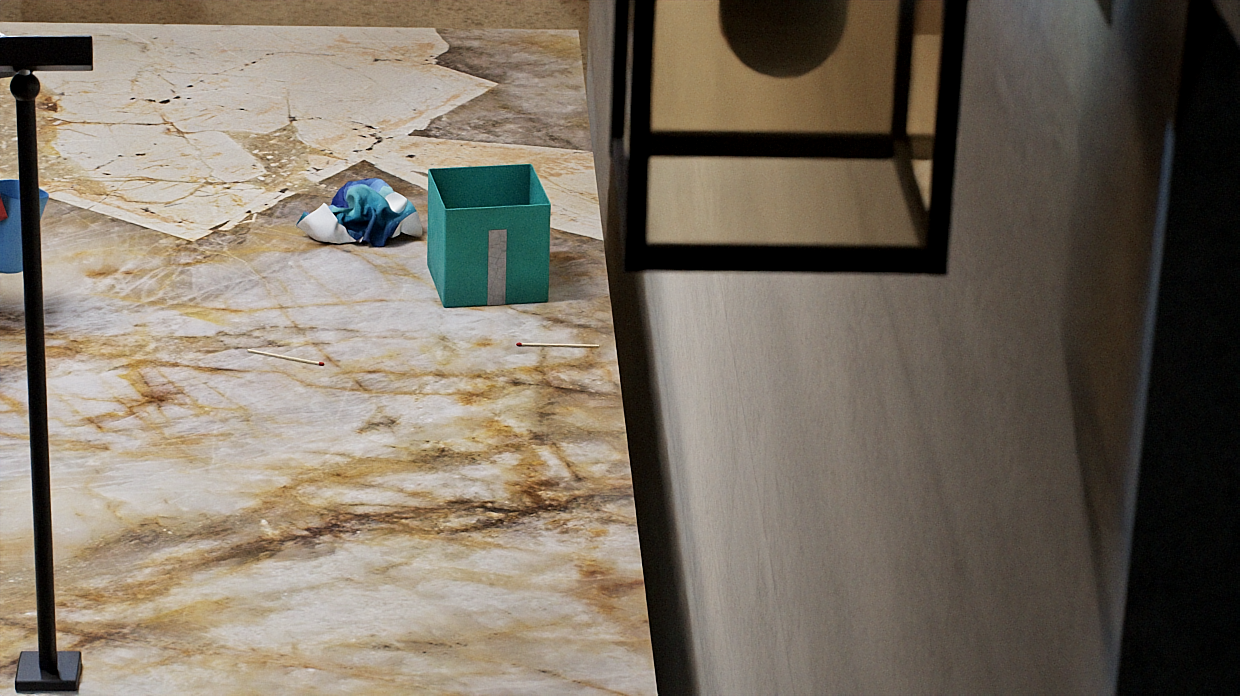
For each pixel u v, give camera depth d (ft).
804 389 9.038
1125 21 5.000
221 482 12.816
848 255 5.260
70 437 13.098
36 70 10.671
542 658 11.762
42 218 14.912
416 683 11.590
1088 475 5.242
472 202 14.525
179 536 12.439
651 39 5.098
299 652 11.744
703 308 12.191
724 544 11.294
